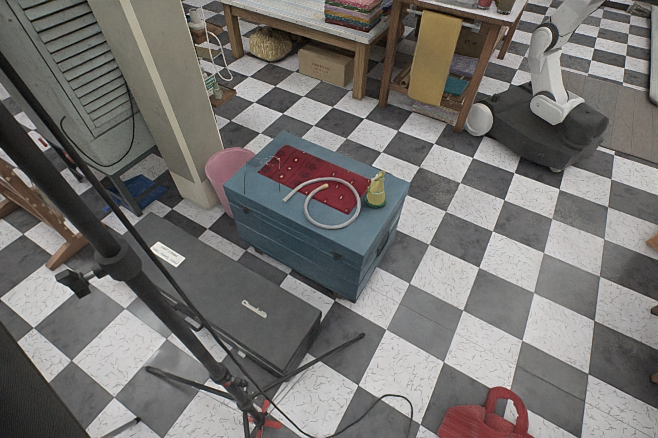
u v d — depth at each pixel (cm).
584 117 183.8
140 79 128.7
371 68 276.7
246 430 93.9
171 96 132.2
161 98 130.5
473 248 170.2
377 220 125.5
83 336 140.3
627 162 211.6
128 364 133.9
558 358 138.0
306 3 242.1
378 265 163.3
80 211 29.9
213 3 352.2
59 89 123.4
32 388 8.1
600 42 312.0
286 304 130.2
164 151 160.3
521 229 178.1
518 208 186.9
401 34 306.1
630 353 139.7
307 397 127.7
